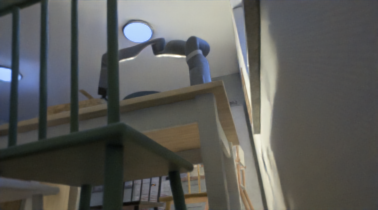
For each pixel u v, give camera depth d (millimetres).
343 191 350
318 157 439
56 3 2577
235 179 1370
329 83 322
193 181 3466
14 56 550
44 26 544
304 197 636
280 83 662
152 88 4296
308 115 450
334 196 394
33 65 3456
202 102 884
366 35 219
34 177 612
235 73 4074
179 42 1269
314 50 354
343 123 303
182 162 642
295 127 580
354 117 271
